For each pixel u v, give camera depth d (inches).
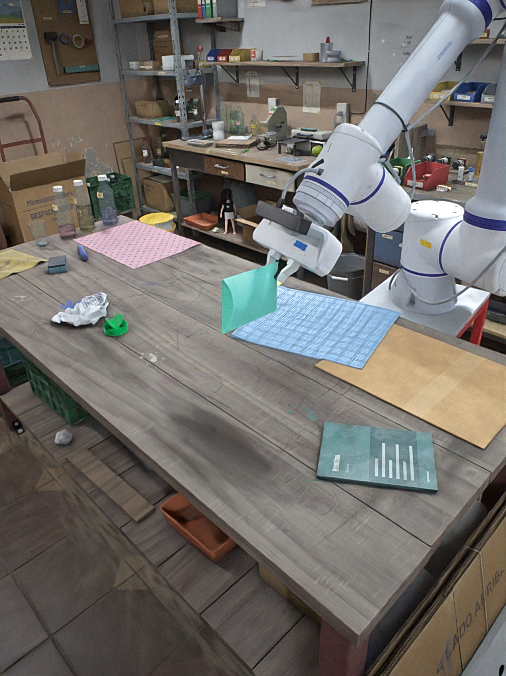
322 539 32.12
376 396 44.07
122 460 69.79
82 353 52.23
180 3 136.61
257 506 34.58
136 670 53.68
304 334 53.28
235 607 51.23
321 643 33.16
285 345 51.68
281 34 129.59
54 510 72.71
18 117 154.54
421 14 103.37
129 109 178.80
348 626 27.35
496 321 96.01
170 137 179.25
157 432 41.43
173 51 139.36
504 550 46.07
